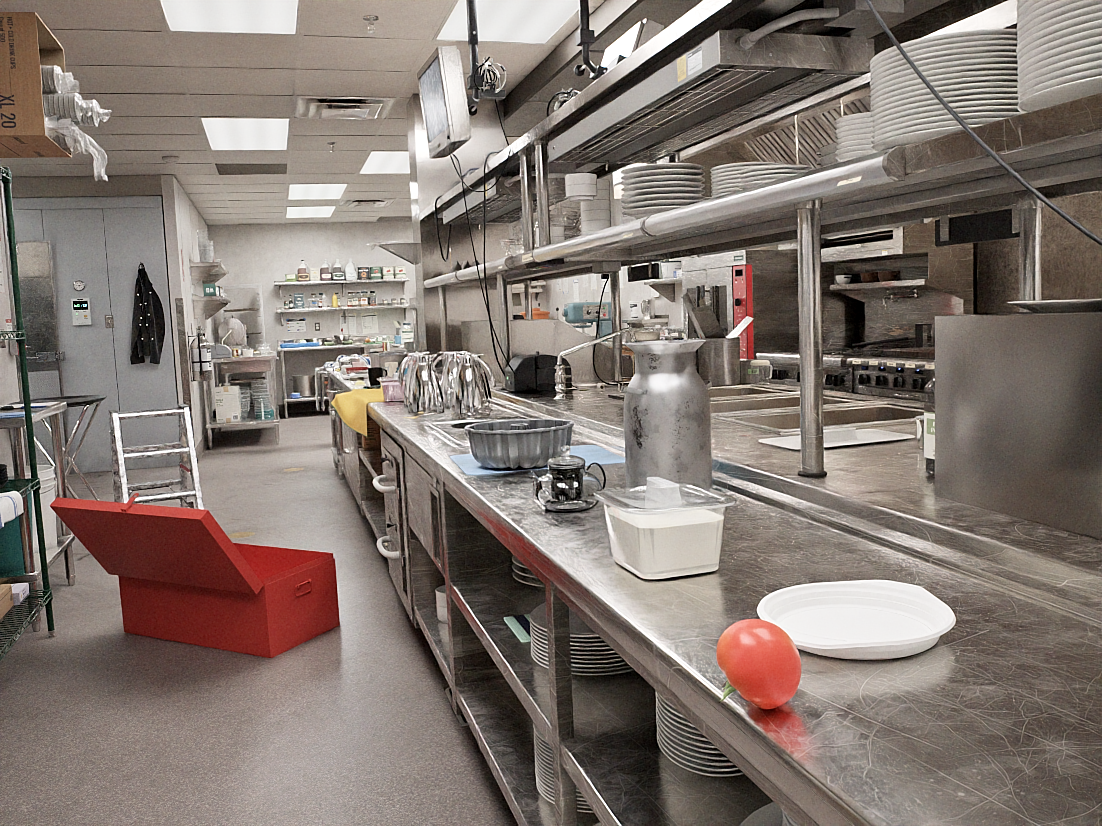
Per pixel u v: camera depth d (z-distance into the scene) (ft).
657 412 5.600
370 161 26.138
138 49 14.550
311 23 13.760
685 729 4.491
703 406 5.675
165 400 27.166
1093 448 3.844
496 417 10.946
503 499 6.080
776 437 7.217
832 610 3.609
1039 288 5.890
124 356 26.734
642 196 8.032
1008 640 3.205
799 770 2.420
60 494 14.606
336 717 9.516
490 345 14.603
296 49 15.048
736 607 3.707
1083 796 2.175
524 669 6.087
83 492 23.492
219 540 10.520
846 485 5.226
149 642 11.996
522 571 7.603
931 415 5.381
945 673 2.952
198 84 16.898
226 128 20.803
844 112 18.651
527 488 6.428
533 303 44.994
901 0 5.776
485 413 10.955
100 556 11.909
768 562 4.333
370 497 17.181
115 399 26.766
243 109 19.067
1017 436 4.253
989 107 4.331
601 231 8.339
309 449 29.844
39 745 9.046
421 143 18.513
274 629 11.323
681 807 4.304
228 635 11.544
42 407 13.789
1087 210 14.885
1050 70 3.646
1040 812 2.119
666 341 6.044
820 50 6.549
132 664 11.217
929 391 14.299
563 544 4.837
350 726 9.291
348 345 40.157
